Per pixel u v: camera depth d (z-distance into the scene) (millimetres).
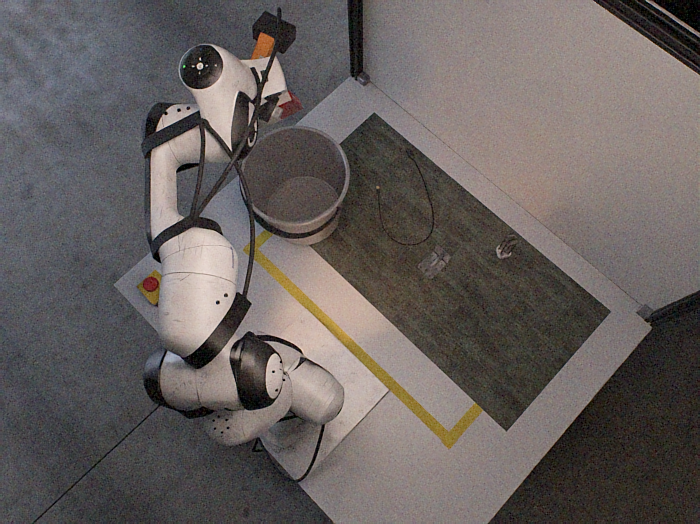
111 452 2188
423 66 1546
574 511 2110
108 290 2376
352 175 1737
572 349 1575
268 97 1024
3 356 2301
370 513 1459
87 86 2666
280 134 1522
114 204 2490
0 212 2484
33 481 2161
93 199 2498
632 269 1513
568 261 1651
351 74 1827
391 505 1464
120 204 2490
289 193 1716
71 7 2797
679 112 1041
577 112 1235
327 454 1492
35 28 2763
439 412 1530
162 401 889
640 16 924
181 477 2158
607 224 1449
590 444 2177
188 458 2178
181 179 2522
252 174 1541
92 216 2474
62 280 2391
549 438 1508
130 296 1634
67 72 2689
